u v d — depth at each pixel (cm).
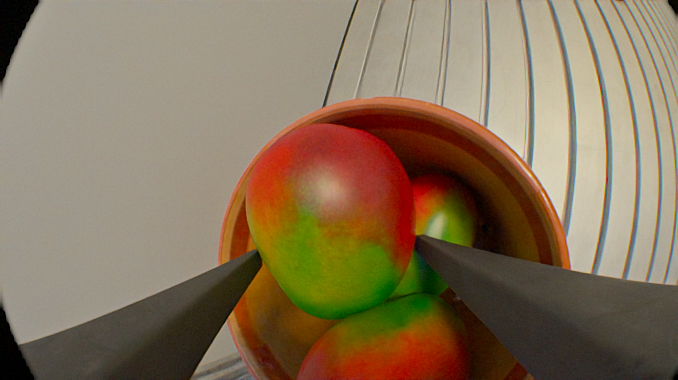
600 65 15.5
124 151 12.2
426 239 9.6
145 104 12.9
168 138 15.5
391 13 29.8
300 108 29.1
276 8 21.0
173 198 17.0
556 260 5.7
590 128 16.9
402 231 8.3
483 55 24.4
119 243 12.6
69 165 7.9
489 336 11.3
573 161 18.3
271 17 20.9
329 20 29.2
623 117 14.2
